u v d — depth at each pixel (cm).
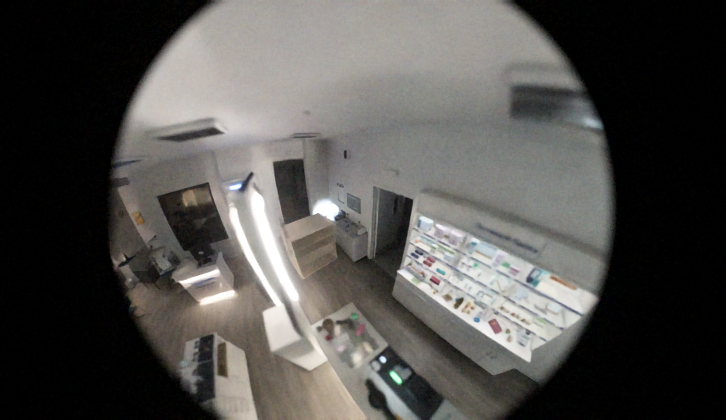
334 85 62.9
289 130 205.6
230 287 229.5
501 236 106.8
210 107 51.6
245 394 72.1
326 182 475.2
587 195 44.7
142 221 201.0
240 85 42.4
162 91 19.8
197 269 170.9
